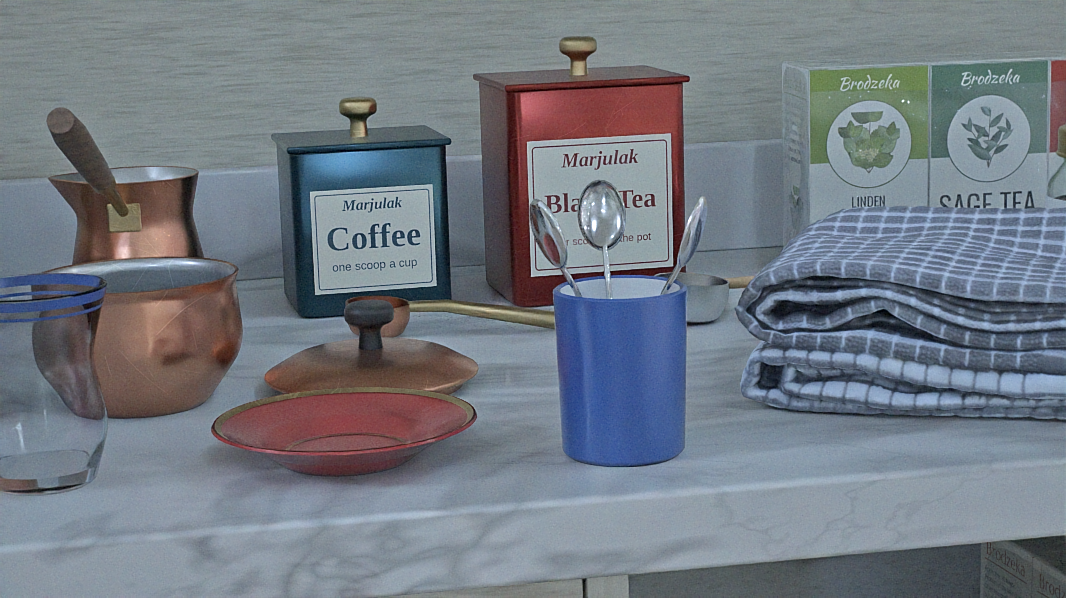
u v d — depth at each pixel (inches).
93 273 39.55
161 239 44.15
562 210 46.14
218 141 51.04
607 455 33.15
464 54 51.78
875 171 49.31
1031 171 49.84
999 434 34.51
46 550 30.18
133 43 50.22
